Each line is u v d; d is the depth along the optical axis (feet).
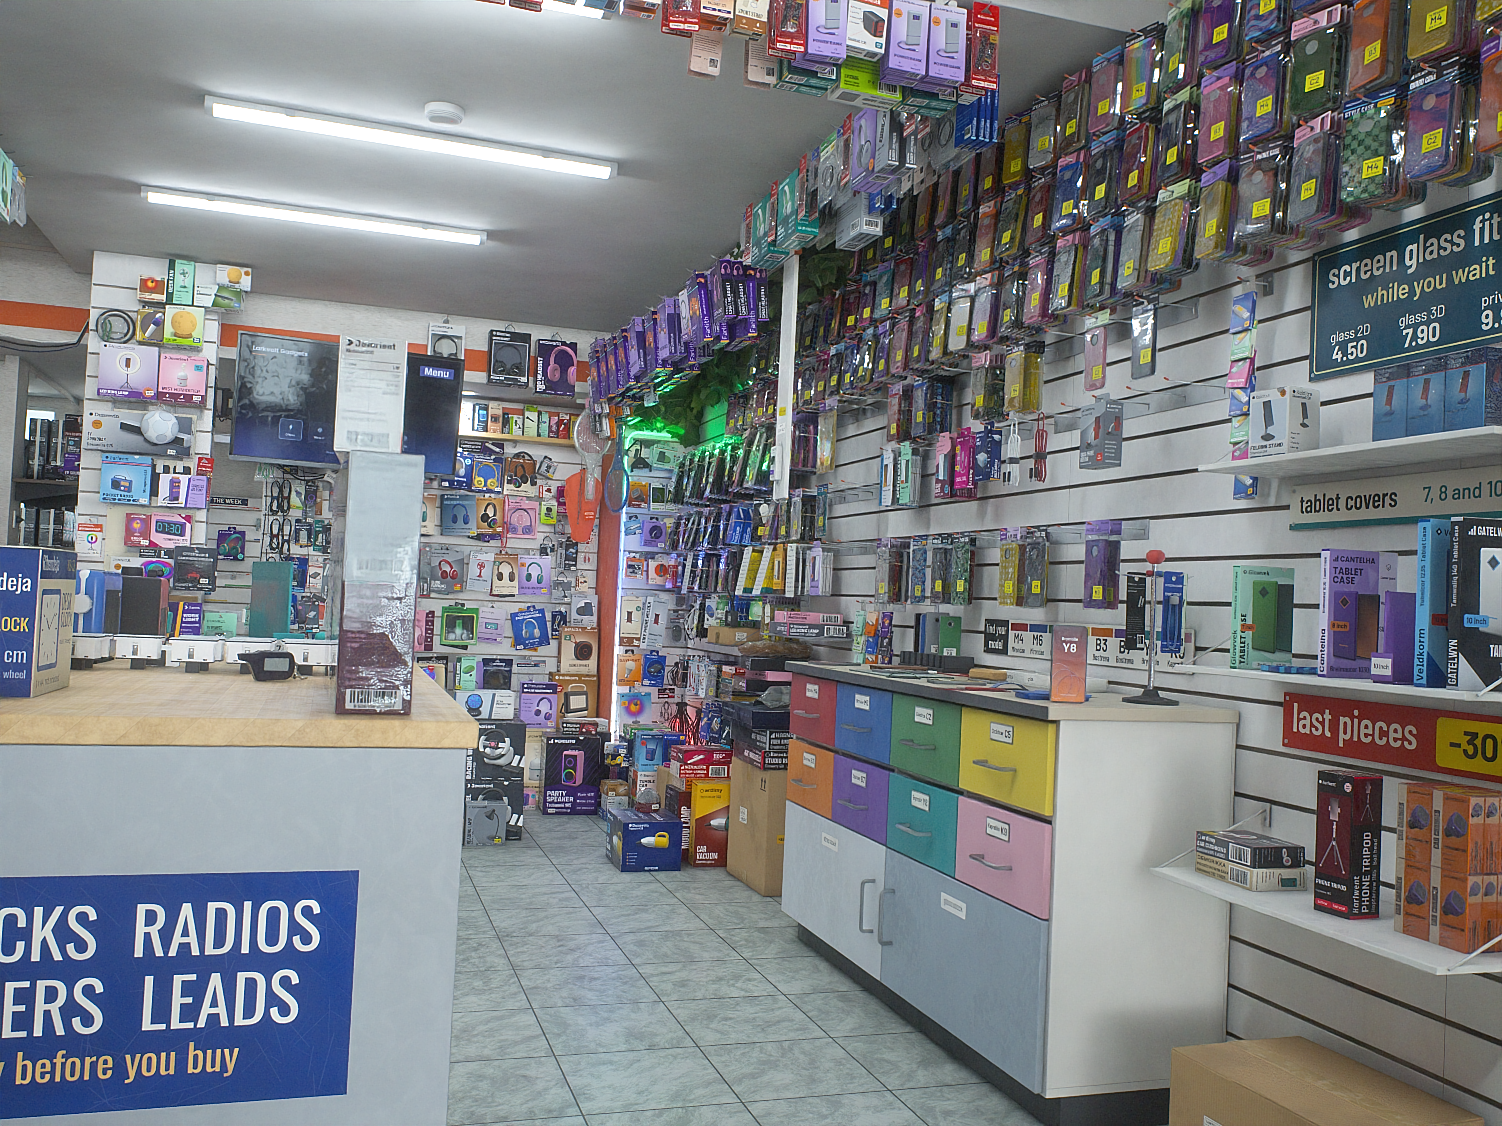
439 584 22.343
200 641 5.285
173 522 18.064
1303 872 7.680
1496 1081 6.738
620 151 13.011
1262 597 8.016
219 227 16.527
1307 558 8.256
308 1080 3.697
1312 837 8.077
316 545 21.929
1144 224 9.212
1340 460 7.471
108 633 5.663
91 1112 3.520
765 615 16.645
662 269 17.590
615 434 21.247
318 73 11.382
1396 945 6.435
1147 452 9.946
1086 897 8.397
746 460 17.499
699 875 15.724
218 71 11.442
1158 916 8.568
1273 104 7.933
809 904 12.231
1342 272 8.068
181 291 17.998
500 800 17.329
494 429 22.759
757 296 14.676
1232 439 8.708
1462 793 6.460
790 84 9.384
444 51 10.790
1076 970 8.364
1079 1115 8.390
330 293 19.990
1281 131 7.979
